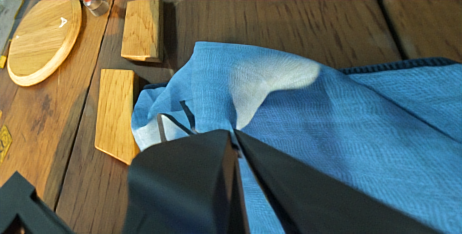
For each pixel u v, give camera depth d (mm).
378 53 88
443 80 71
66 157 191
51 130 228
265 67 92
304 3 115
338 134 79
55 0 394
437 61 73
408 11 87
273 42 117
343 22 100
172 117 115
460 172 58
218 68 98
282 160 51
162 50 167
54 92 263
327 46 100
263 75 91
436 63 73
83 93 219
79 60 256
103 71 194
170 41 169
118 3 255
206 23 154
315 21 108
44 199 186
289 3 121
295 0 119
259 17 129
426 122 71
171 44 167
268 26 123
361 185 70
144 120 143
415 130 67
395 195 63
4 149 283
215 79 93
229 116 79
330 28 102
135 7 206
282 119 95
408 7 88
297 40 110
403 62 79
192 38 156
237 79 90
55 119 233
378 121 73
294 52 108
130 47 183
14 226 52
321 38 103
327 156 79
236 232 51
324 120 84
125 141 141
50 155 209
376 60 87
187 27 164
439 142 63
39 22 401
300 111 92
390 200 64
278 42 115
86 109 203
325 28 104
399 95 77
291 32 113
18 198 58
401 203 62
